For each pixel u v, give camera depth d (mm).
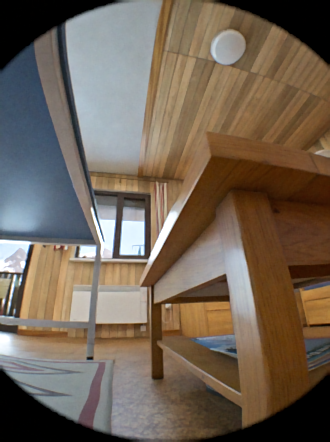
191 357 440
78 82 1893
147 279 760
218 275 273
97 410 419
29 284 2249
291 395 135
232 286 210
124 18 1394
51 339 1863
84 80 1881
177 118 2378
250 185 223
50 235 1281
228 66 1816
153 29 1502
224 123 2457
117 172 3240
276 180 215
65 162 684
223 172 200
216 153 180
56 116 475
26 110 486
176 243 393
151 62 1750
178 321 2422
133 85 1977
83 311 2176
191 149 2851
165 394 557
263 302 170
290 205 253
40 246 2485
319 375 203
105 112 2249
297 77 1867
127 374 783
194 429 334
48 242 1299
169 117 2361
